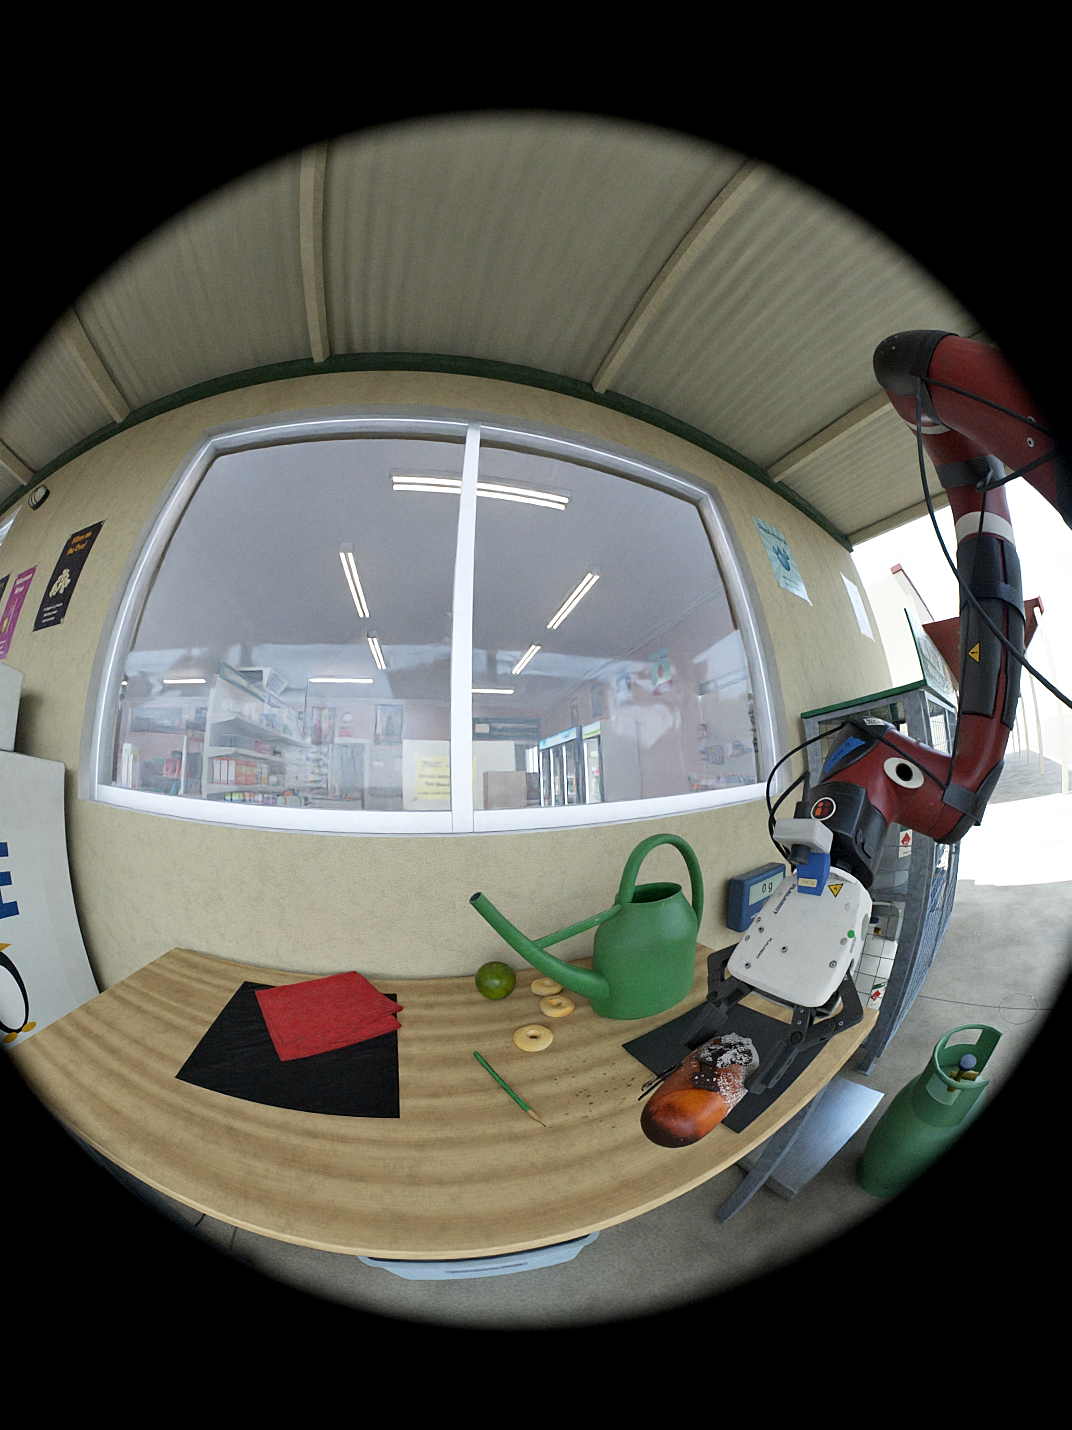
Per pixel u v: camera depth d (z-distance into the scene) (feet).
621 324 2.350
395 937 1.886
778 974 0.504
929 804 0.494
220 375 2.032
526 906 2.142
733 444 4.144
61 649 1.289
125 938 1.162
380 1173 0.355
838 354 1.398
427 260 1.386
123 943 1.137
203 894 1.552
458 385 3.013
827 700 3.597
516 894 2.143
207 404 2.091
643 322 2.111
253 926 1.624
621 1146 0.501
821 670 3.679
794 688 3.357
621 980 1.350
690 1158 0.365
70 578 1.344
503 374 3.123
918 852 1.539
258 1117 0.409
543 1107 0.752
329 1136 0.458
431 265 1.464
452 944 1.968
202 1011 0.851
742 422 3.573
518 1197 0.319
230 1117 0.338
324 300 1.580
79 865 1.109
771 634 3.404
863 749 0.680
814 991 0.396
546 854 2.248
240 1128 0.313
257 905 1.670
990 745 0.322
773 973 0.517
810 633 3.764
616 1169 0.400
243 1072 0.599
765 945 0.596
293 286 1.185
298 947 1.687
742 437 3.906
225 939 1.527
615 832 2.404
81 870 1.109
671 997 1.319
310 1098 0.617
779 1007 1.011
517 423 3.186
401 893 1.961
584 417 3.401
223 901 1.594
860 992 1.616
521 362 3.187
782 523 4.327
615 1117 0.652
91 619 1.473
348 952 1.778
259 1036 0.871
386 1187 0.300
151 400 1.637
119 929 1.159
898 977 1.259
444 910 2.006
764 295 1.153
